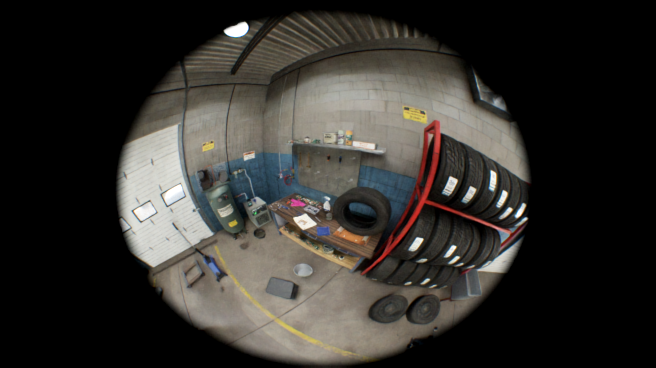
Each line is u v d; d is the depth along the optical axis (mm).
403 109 794
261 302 649
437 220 616
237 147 2012
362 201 1132
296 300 868
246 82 1065
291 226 2362
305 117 1586
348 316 530
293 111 1579
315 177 1954
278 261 1659
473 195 245
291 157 2124
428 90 386
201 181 1217
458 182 330
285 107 1694
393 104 830
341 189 1762
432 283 437
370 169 1413
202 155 1304
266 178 3016
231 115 1447
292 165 2101
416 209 658
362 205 1687
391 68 428
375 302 715
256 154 2522
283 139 2059
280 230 2216
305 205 2035
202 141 1166
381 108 951
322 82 1084
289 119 1774
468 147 241
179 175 856
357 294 992
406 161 1095
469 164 244
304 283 1257
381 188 1421
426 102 533
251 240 2027
